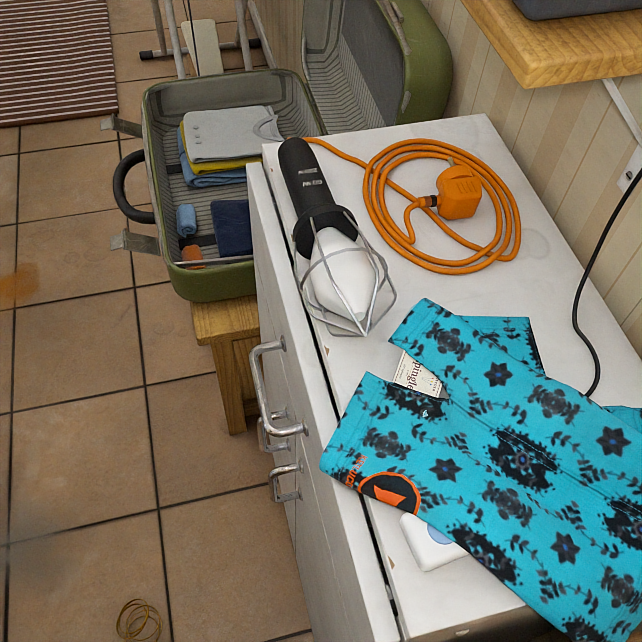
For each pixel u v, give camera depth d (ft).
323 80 4.029
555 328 1.797
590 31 1.195
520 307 1.836
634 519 1.474
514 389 1.574
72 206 5.825
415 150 2.209
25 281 5.309
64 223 5.700
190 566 4.037
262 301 2.665
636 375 1.715
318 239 1.768
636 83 1.621
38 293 5.242
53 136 6.376
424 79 2.508
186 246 3.481
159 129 4.158
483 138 2.269
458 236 1.963
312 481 2.065
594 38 1.181
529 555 1.377
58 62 7.066
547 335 1.782
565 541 1.413
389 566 1.409
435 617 1.350
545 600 1.348
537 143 2.123
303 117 4.181
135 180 6.048
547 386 1.541
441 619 1.349
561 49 1.157
